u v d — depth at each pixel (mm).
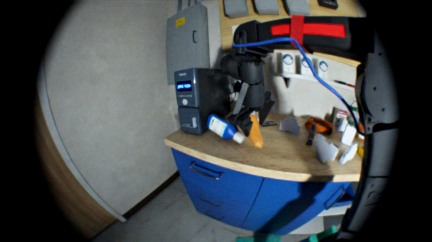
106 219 331
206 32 652
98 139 454
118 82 571
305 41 88
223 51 674
